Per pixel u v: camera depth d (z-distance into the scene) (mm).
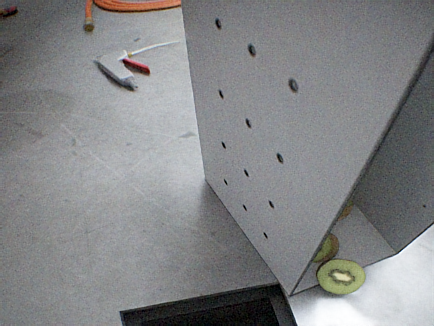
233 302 496
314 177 245
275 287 506
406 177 405
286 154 262
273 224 381
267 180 326
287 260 407
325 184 237
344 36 138
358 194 518
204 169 521
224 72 269
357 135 177
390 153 405
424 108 320
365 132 170
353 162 195
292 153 253
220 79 285
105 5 753
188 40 291
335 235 521
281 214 343
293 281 431
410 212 435
